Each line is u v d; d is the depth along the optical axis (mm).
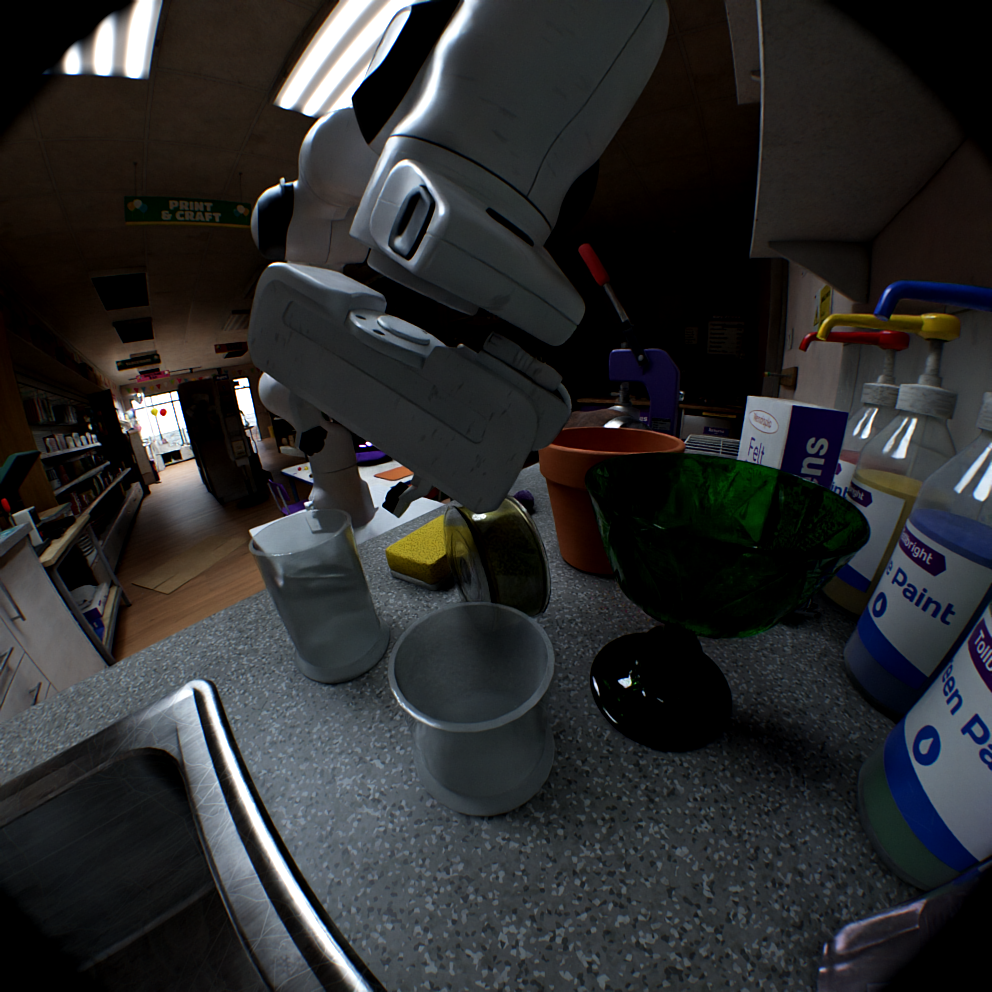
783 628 203
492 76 64
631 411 645
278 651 225
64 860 72
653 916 74
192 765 128
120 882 97
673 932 66
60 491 1399
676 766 132
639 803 119
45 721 122
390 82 82
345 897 86
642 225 2814
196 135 942
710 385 3183
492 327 3805
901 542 123
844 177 184
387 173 89
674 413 590
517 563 200
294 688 193
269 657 218
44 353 1435
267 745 151
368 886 91
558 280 92
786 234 360
